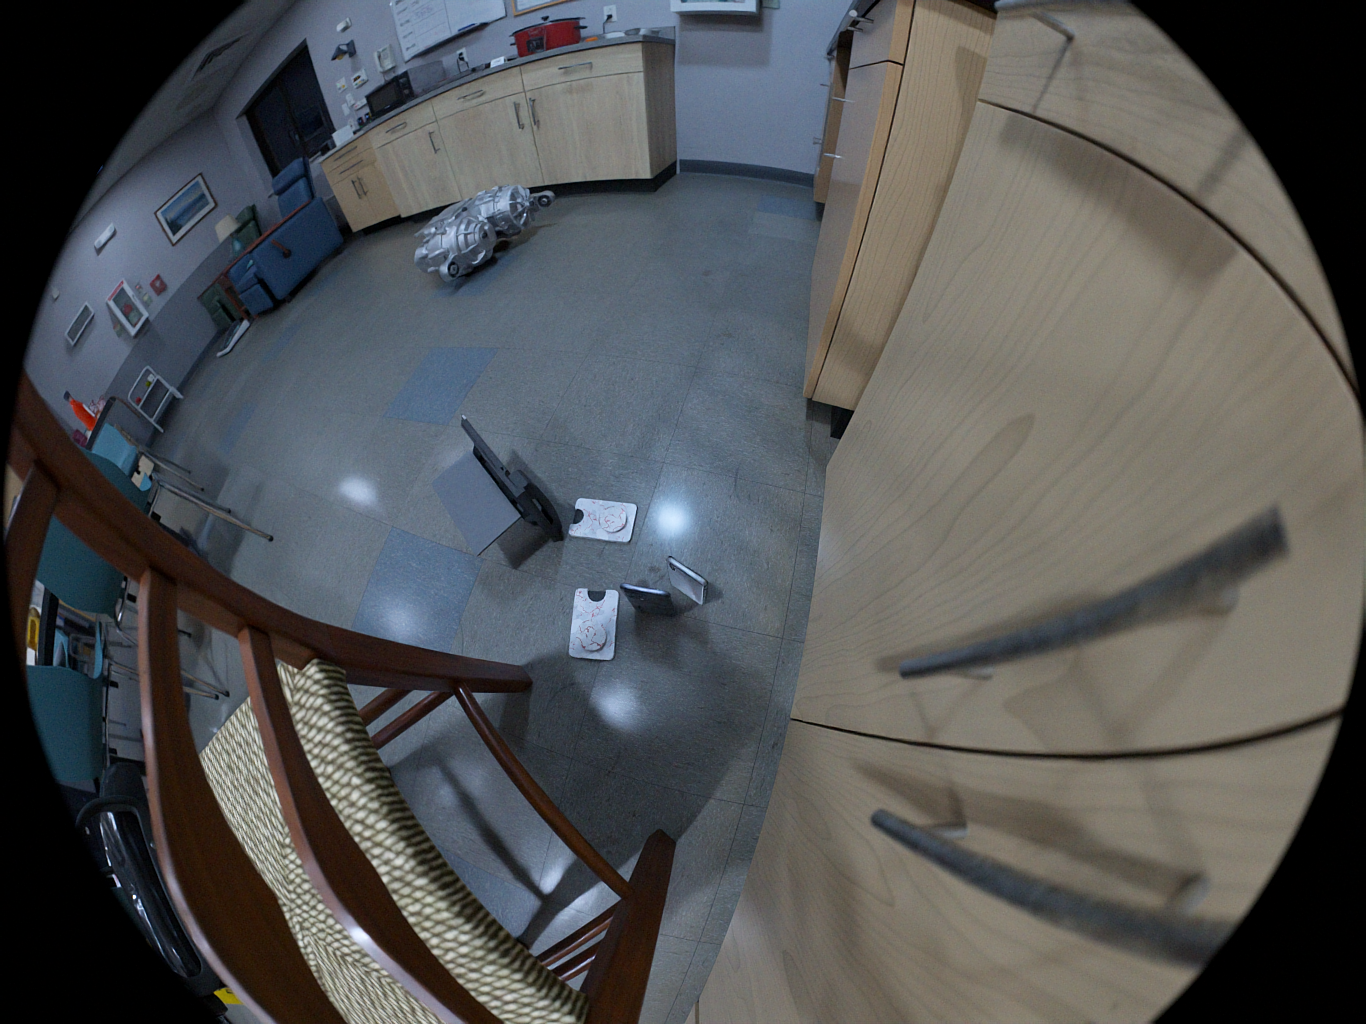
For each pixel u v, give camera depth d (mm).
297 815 92
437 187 1487
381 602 692
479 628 675
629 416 880
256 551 743
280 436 948
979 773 126
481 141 1236
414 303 1211
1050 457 132
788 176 1618
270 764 104
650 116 1163
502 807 530
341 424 934
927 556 251
